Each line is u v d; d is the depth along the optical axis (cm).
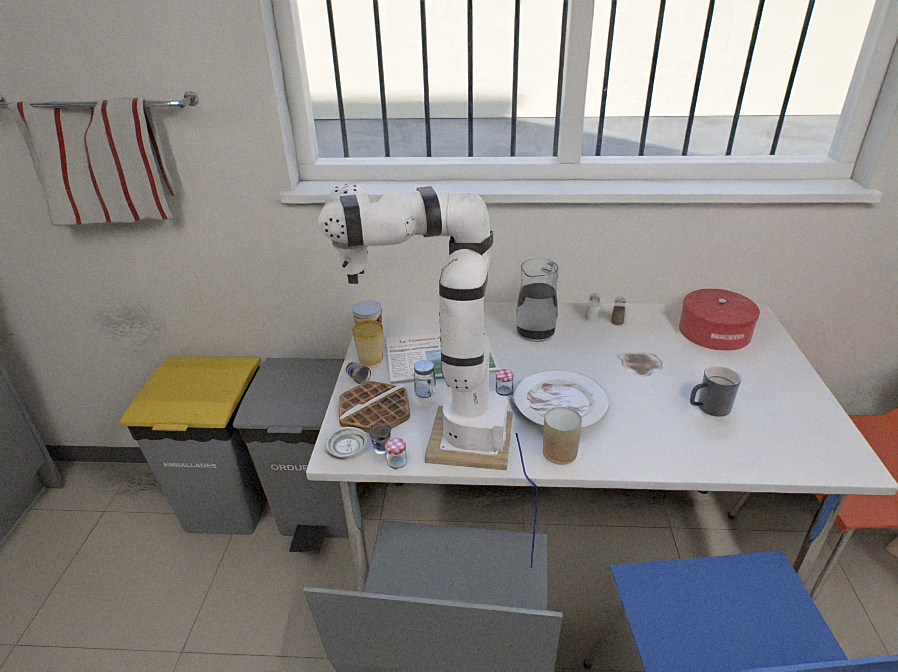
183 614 189.2
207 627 185.5
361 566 160.8
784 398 153.2
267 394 189.8
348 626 108.4
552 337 178.2
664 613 136.8
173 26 157.3
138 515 222.0
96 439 239.3
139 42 159.8
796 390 155.7
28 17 158.0
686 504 220.6
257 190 180.1
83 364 219.2
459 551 151.4
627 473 133.4
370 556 205.2
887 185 169.3
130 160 169.2
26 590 197.4
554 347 173.9
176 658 177.7
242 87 164.5
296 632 183.5
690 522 214.0
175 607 191.2
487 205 178.7
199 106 167.9
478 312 109.6
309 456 188.2
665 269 186.7
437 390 158.9
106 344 213.8
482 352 115.1
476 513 219.3
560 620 98.2
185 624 186.5
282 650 179.0
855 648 175.8
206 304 202.6
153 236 190.1
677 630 133.6
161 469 195.5
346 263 116.4
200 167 177.2
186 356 214.8
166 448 189.6
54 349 216.3
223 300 201.4
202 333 209.0
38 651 180.4
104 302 204.4
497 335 179.7
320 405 185.0
